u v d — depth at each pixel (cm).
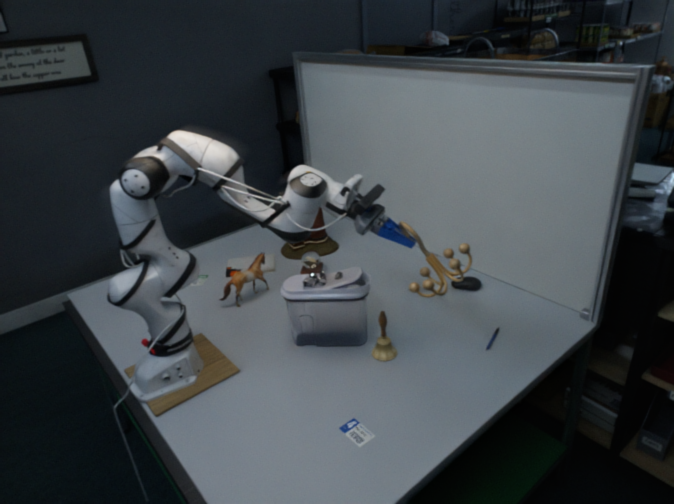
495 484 177.5
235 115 386.6
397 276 200.9
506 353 154.2
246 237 245.5
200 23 348.3
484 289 187.6
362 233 126.3
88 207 338.4
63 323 333.7
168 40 338.2
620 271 171.7
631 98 132.9
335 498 113.9
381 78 204.5
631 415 192.9
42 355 303.6
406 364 152.9
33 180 312.8
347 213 129.1
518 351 154.6
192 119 365.7
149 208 130.5
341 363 155.5
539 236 172.4
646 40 735.0
